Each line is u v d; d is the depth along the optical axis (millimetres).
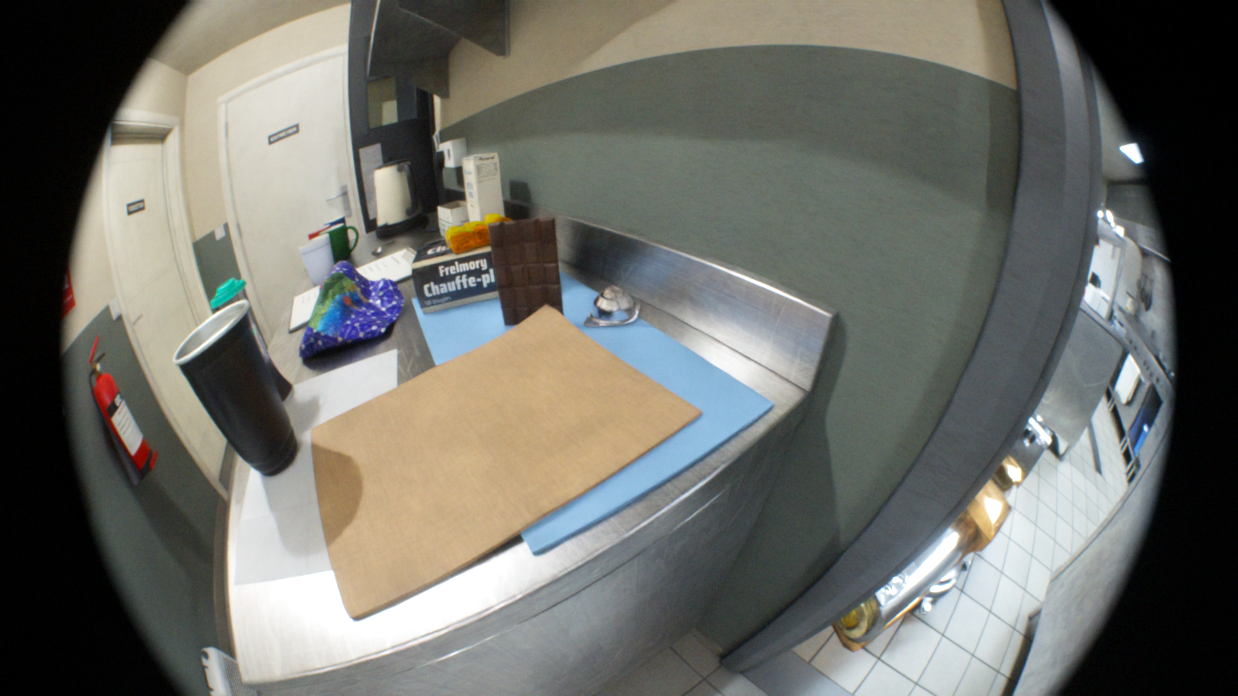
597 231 489
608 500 226
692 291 389
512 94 569
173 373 812
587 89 410
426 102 1075
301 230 1658
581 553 198
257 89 926
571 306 451
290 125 1260
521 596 173
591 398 304
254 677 62
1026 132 76
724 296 355
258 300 1599
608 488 234
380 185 858
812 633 413
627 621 321
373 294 478
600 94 396
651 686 683
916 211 186
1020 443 589
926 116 145
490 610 163
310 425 277
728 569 506
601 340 385
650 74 323
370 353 385
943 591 658
